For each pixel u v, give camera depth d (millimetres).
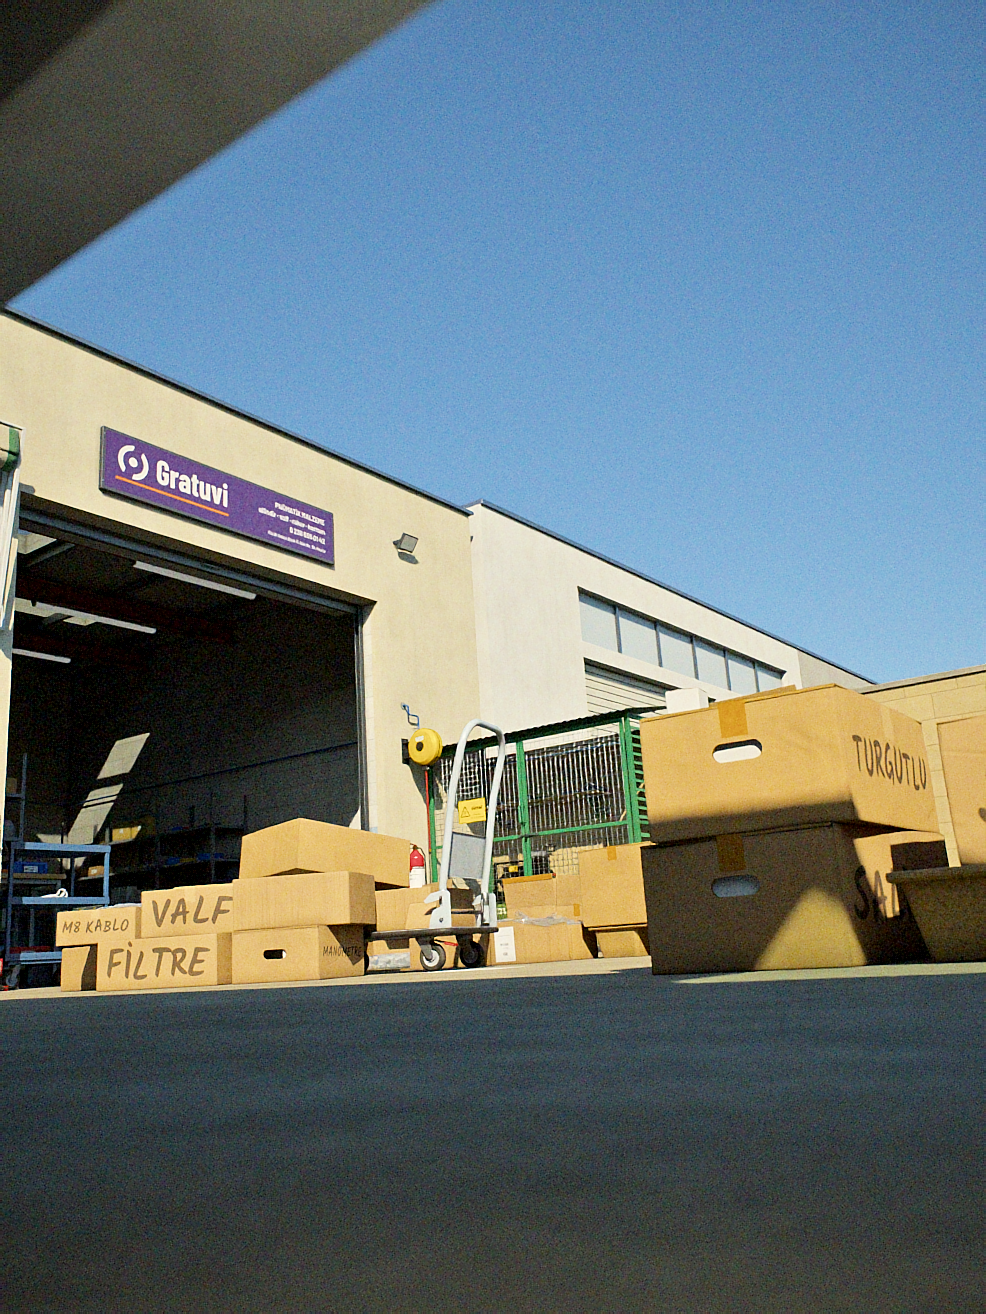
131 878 14040
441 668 10938
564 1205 242
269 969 3674
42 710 15133
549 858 10237
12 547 7434
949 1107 340
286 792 12570
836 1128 316
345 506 10269
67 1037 1047
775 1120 336
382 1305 180
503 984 1890
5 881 8894
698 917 1845
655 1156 291
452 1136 343
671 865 1893
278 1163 314
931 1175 249
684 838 1877
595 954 4908
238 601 12835
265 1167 309
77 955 4500
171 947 3838
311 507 9833
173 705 14116
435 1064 573
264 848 4064
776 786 1796
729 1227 215
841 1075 431
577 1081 463
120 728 14731
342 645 12420
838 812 1728
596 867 4796
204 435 9035
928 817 2055
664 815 1906
